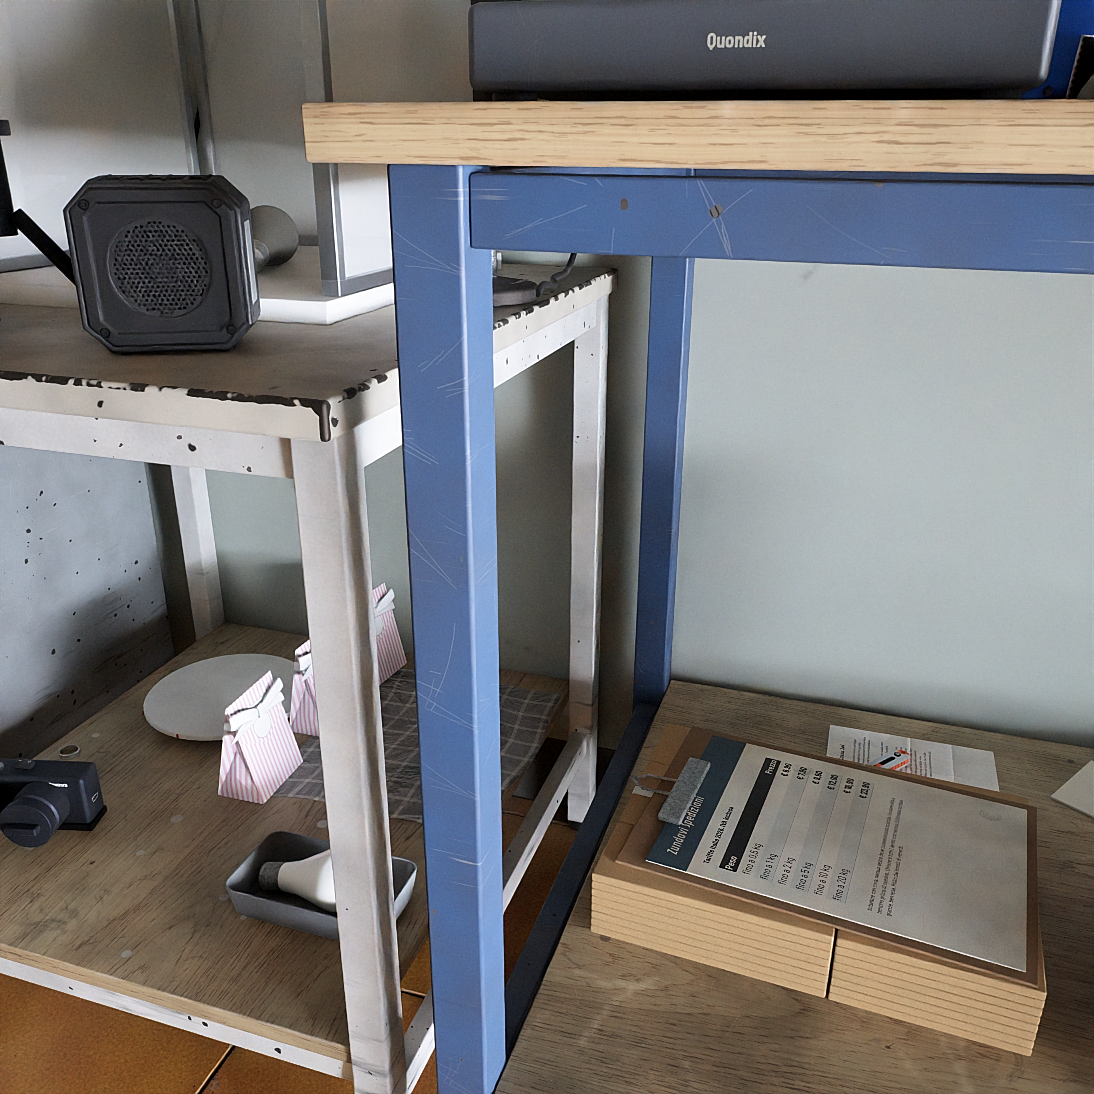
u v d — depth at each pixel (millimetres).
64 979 878
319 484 593
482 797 613
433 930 659
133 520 1387
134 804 1068
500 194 474
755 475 1159
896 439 1095
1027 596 1113
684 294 1048
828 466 1129
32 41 916
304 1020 809
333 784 679
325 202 761
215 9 1087
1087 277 981
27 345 691
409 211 484
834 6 456
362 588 633
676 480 1129
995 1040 751
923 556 1133
